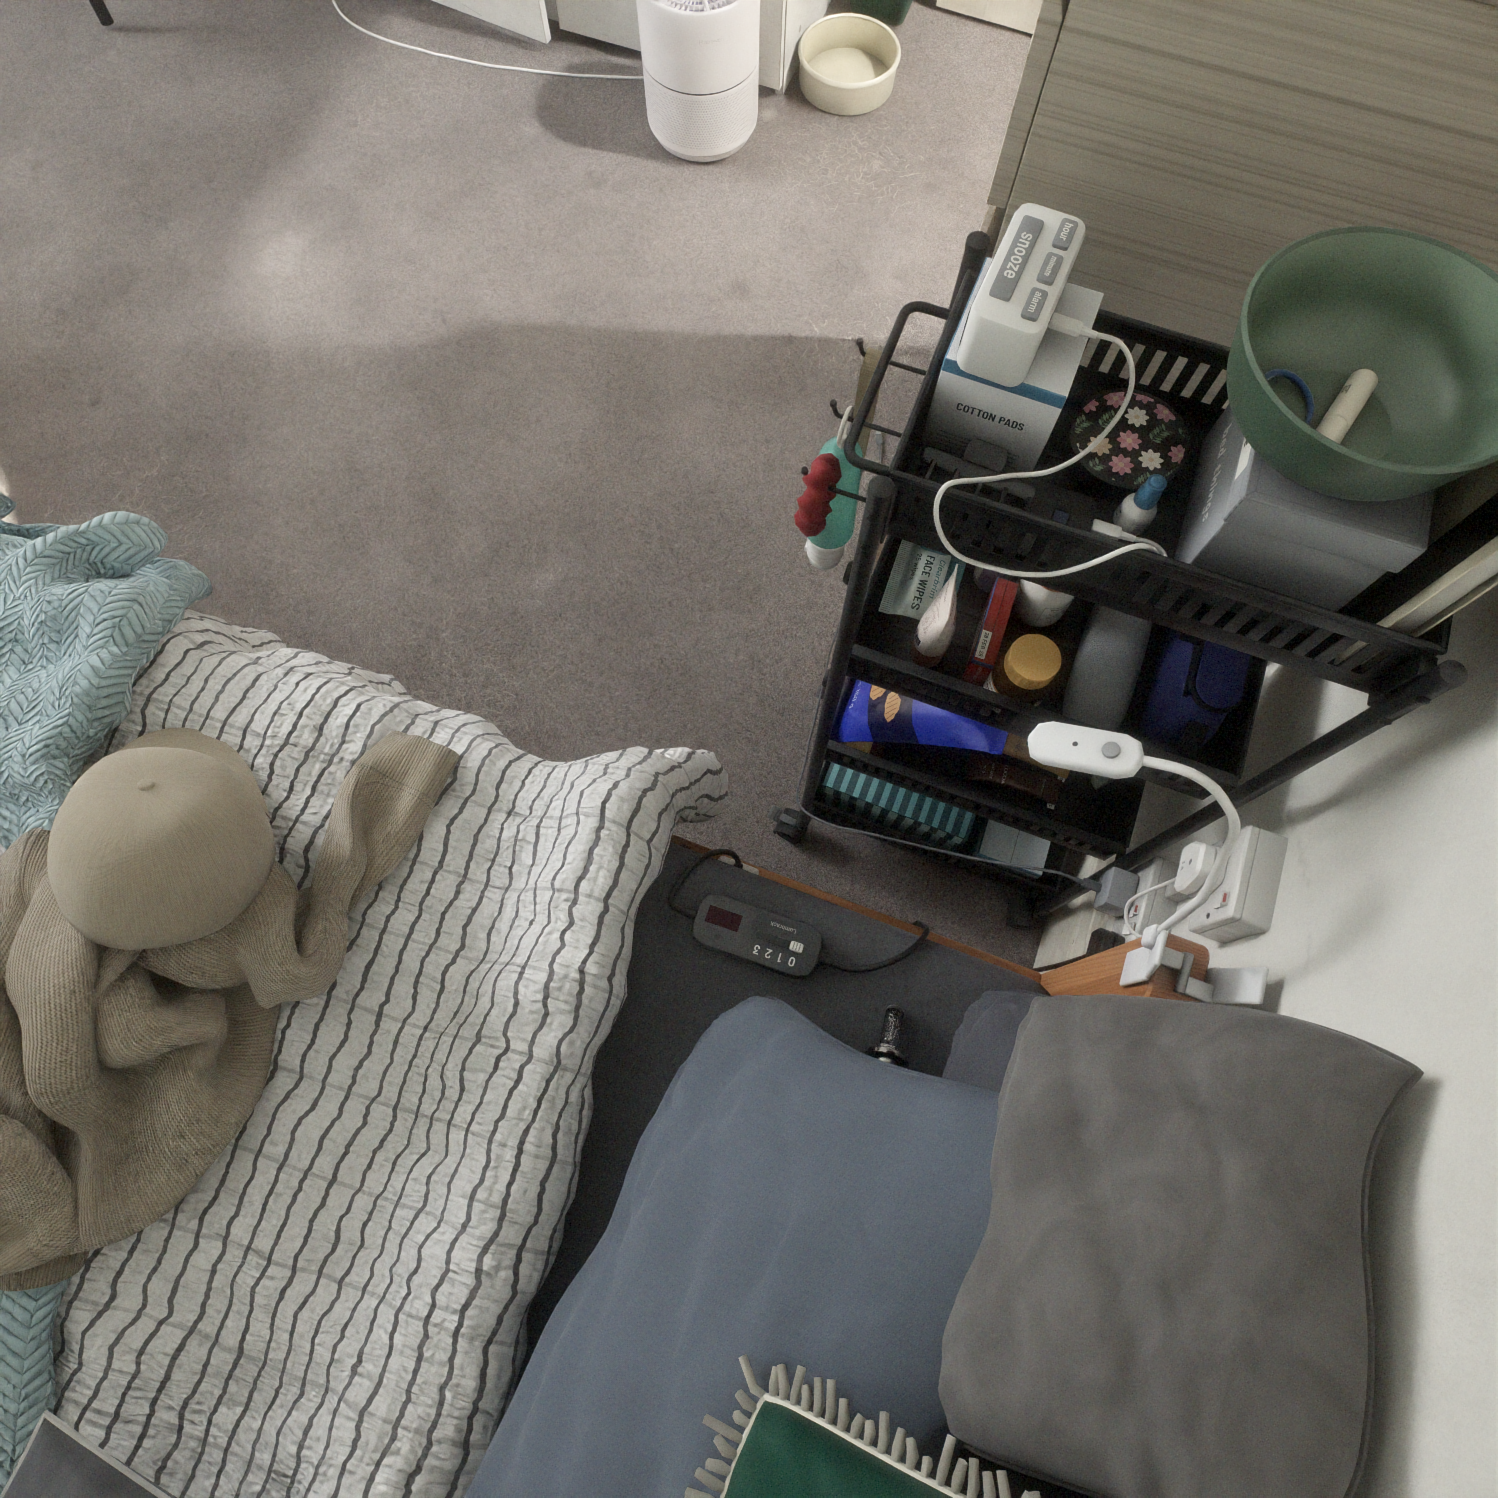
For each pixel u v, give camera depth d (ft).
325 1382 2.634
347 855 3.015
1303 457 1.743
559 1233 2.758
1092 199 2.375
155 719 3.304
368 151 6.485
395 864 3.100
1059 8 2.029
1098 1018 2.029
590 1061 2.880
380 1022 3.026
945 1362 1.861
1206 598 2.134
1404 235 1.829
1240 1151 1.732
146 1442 2.631
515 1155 2.698
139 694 3.310
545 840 3.129
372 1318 2.680
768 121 6.595
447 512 5.578
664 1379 2.104
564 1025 2.830
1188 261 2.430
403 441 5.735
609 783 3.122
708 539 5.530
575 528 5.548
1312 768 2.765
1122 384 2.456
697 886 3.242
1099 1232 1.765
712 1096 2.578
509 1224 2.669
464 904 3.100
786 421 5.796
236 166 6.434
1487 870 1.888
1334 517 1.902
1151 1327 1.655
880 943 3.191
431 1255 2.655
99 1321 2.701
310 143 6.505
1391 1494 1.580
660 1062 3.057
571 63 6.765
